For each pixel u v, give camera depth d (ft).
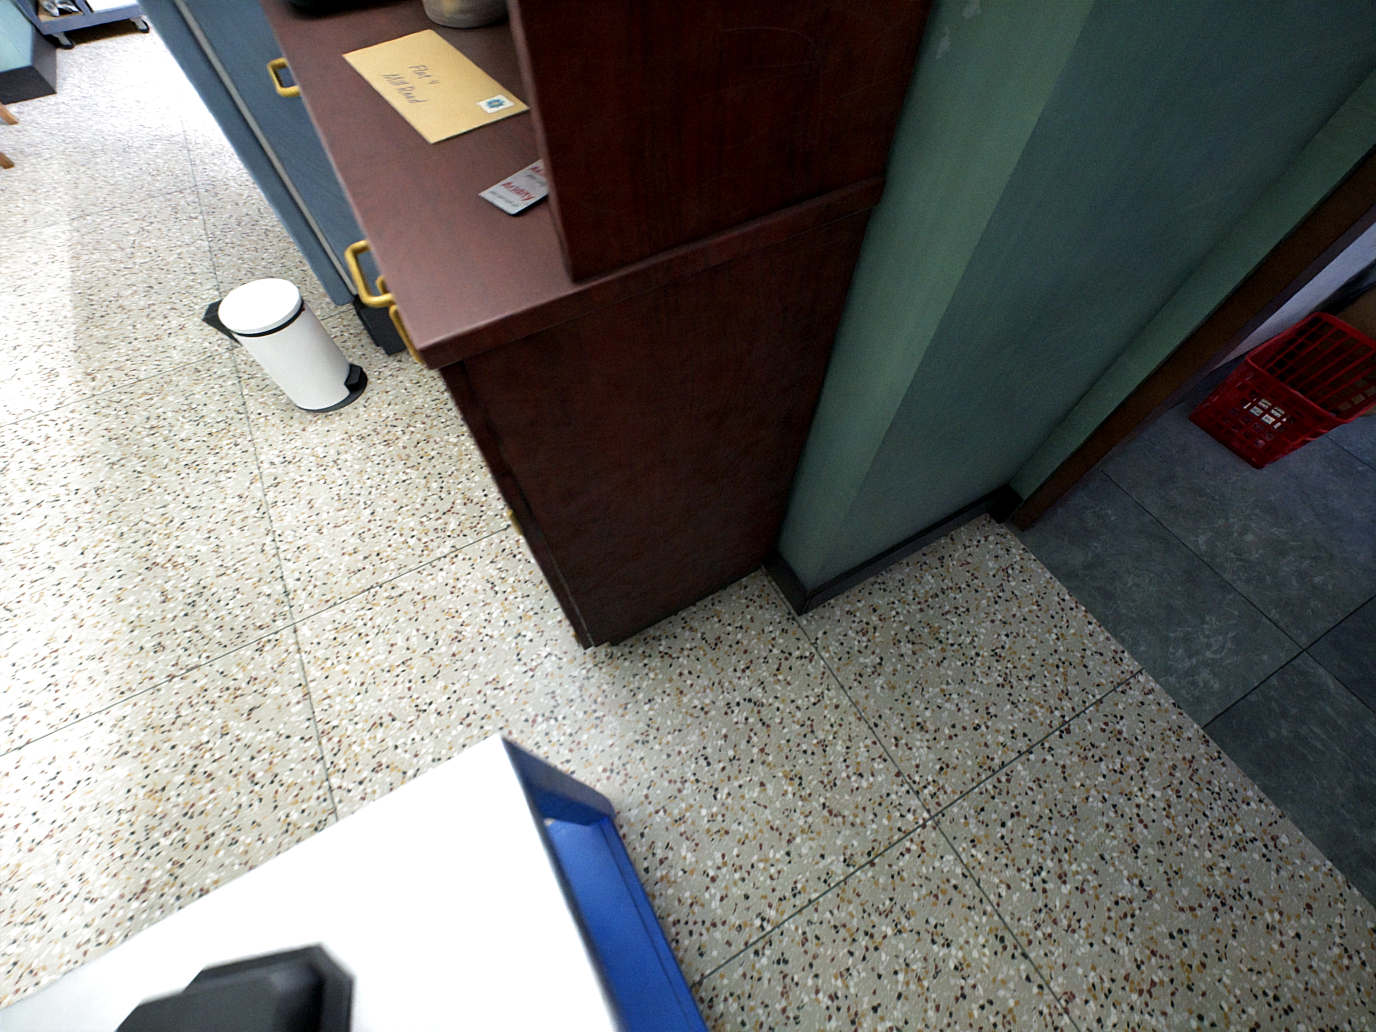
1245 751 3.437
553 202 1.272
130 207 6.363
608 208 1.319
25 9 7.829
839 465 2.639
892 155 1.644
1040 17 1.176
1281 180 2.179
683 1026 2.462
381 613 3.938
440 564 4.120
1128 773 3.384
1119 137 1.469
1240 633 3.800
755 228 1.549
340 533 4.257
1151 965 2.935
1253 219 2.296
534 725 3.558
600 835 2.825
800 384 2.334
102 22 8.236
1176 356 2.809
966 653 3.754
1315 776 3.365
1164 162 1.678
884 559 3.799
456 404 1.556
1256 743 3.459
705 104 1.243
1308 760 3.409
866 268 1.934
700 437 2.272
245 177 6.635
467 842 1.260
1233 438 4.472
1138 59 1.275
